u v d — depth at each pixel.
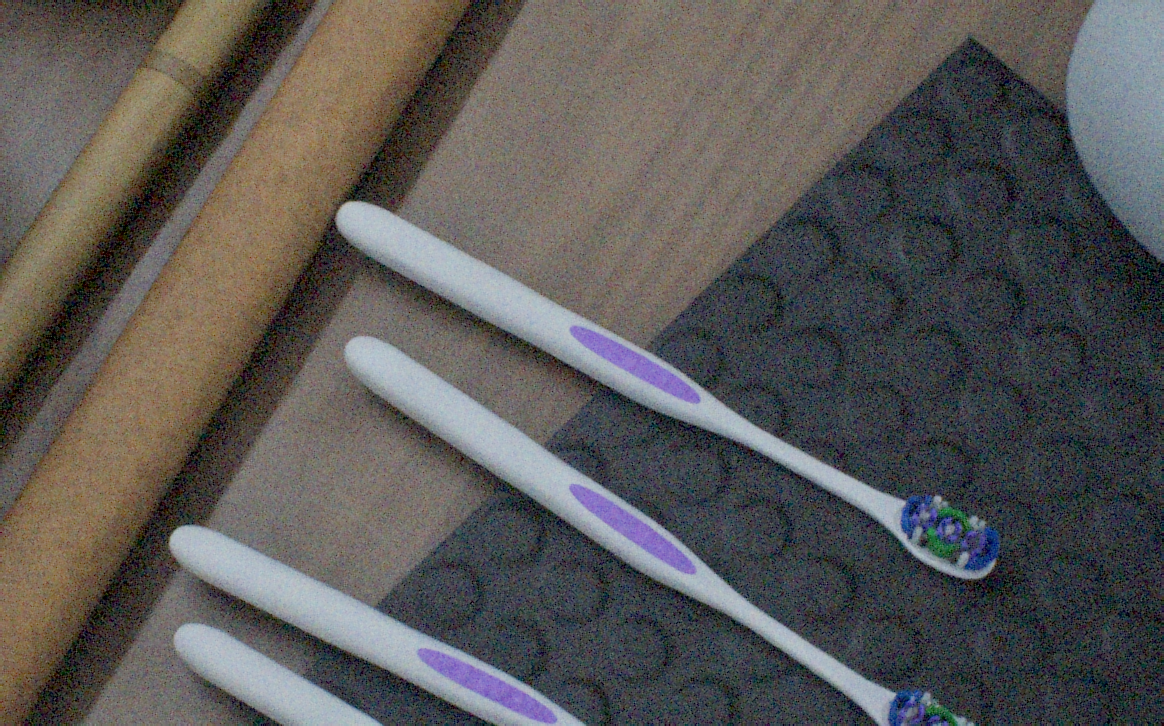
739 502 0.834
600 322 0.857
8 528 0.808
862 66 0.885
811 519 0.833
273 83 0.883
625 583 0.826
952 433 0.841
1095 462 0.838
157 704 0.819
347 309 0.859
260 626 0.826
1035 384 0.846
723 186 0.872
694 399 0.833
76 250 0.846
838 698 0.815
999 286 0.856
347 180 0.851
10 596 0.798
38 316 0.841
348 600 0.810
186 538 0.815
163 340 0.823
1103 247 0.861
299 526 0.836
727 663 0.818
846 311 0.854
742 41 0.888
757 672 0.818
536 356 0.854
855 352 0.850
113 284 0.861
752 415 0.843
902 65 0.885
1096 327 0.852
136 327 0.828
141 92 0.861
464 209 0.869
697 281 0.861
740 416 0.843
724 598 0.816
